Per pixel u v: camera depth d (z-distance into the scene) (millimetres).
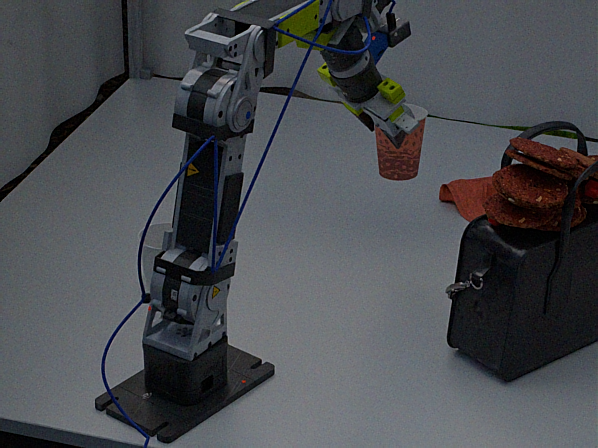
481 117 2868
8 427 2041
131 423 2005
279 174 2657
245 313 2283
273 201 2575
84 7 2751
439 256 2454
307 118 2849
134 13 2893
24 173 4279
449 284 2385
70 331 2216
